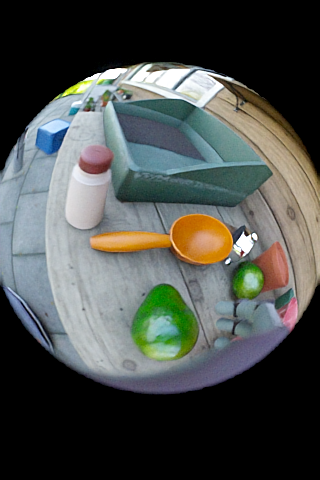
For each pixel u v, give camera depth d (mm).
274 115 228
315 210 241
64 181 214
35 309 551
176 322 119
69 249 172
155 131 461
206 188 300
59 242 168
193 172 239
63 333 587
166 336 107
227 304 104
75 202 156
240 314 81
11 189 759
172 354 98
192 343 110
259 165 266
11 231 670
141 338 112
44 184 1041
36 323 373
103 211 210
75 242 181
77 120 334
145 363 130
